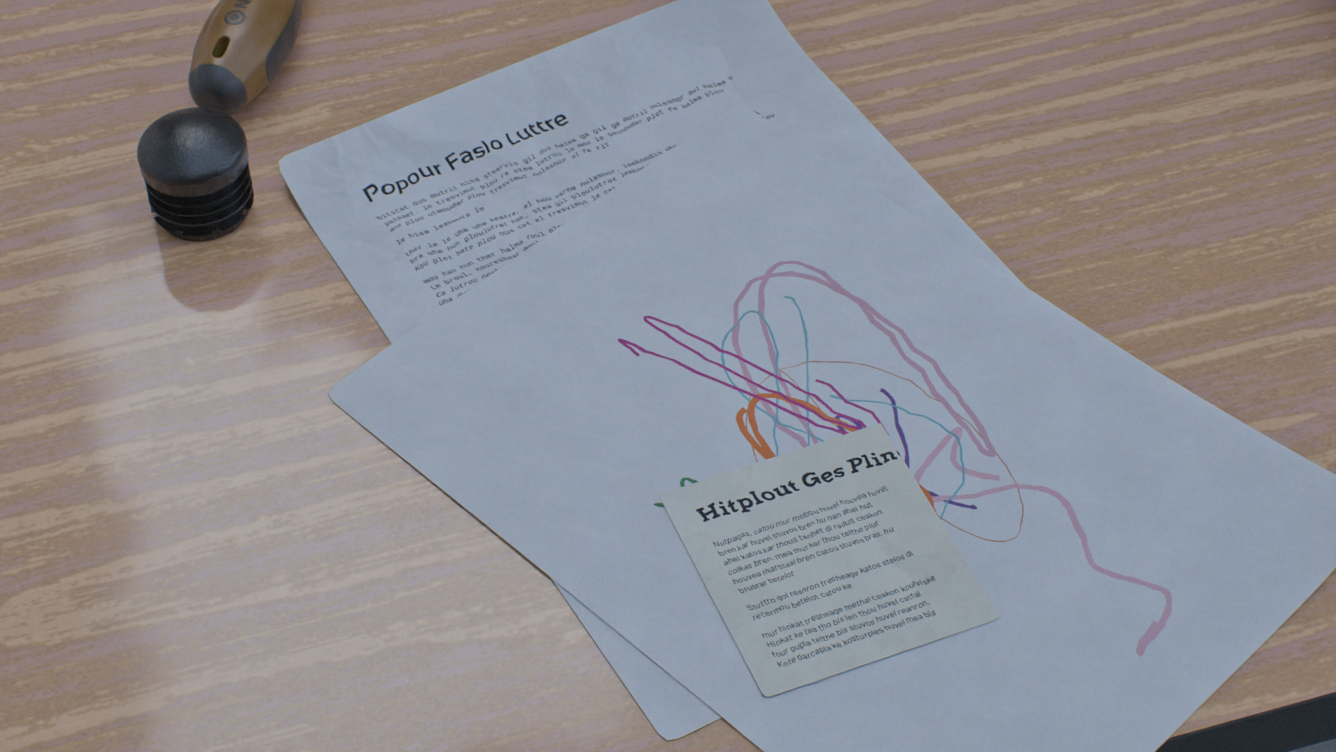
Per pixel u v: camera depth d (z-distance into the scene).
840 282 0.907
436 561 0.824
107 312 0.905
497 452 0.854
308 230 0.932
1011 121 0.966
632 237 0.924
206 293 0.910
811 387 0.872
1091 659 0.791
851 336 0.888
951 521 0.830
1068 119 0.966
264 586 0.818
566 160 0.955
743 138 0.960
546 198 0.940
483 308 0.901
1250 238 0.920
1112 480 0.841
